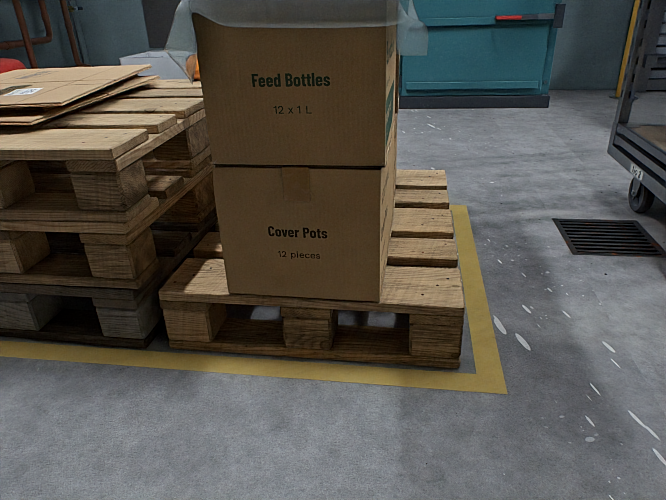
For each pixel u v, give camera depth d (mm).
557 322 1122
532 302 1196
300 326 1007
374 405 918
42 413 930
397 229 1243
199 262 1125
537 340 1068
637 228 1533
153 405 938
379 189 852
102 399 957
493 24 2883
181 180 1204
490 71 3015
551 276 1299
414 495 752
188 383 988
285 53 778
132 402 947
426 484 768
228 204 912
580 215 1631
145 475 801
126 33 3810
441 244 1161
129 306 1044
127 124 1074
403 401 924
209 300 1012
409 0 2912
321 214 889
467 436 847
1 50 3108
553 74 3502
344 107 801
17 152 928
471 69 3026
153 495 768
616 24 3314
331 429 871
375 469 795
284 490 768
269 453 830
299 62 781
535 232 1531
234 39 781
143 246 1040
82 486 787
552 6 2822
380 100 790
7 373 1034
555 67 3480
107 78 1322
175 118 1148
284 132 834
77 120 1123
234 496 762
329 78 785
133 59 3382
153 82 1592
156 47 3823
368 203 866
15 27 3210
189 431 879
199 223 1325
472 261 1383
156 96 1375
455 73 3049
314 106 808
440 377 977
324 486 771
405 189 1487
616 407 893
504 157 2206
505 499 741
